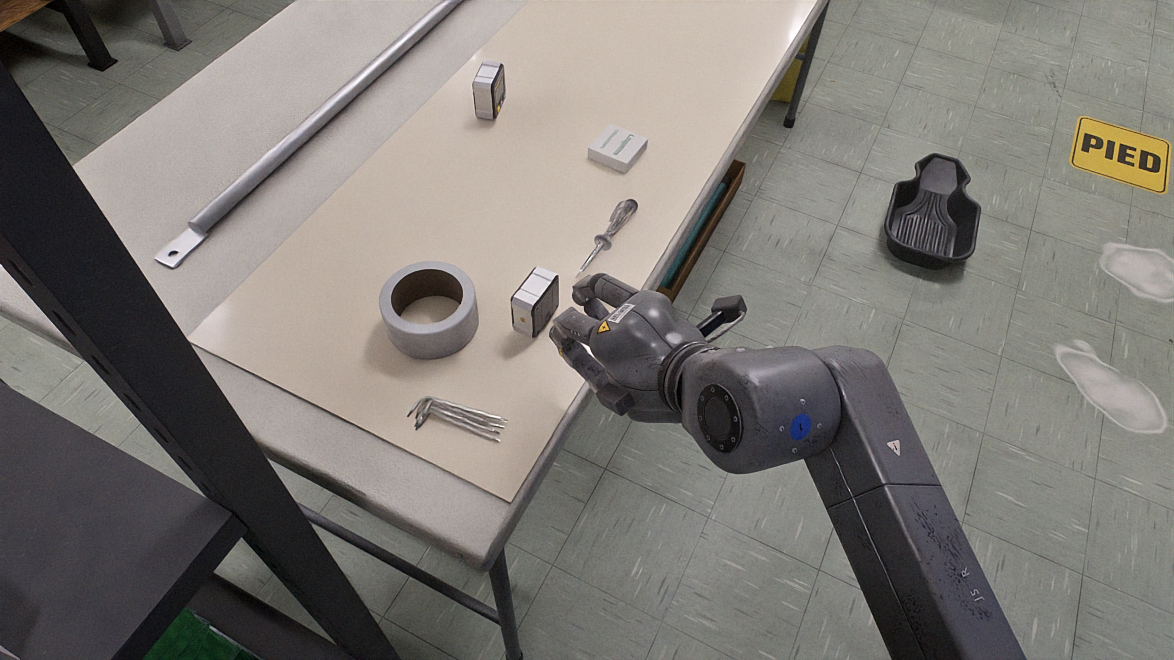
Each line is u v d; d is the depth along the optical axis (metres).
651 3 1.269
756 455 0.496
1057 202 2.093
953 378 1.749
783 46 1.208
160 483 0.565
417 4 1.256
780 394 0.495
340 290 0.902
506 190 1.006
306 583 0.700
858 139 2.225
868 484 0.517
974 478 1.604
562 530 1.516
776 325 1.824
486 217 0.976
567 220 0.977
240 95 1.109
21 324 0.898
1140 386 1.749
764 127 2.245
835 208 2.058
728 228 2.005
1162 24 2.613
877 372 0.545
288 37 1.194
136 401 0.438
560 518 1.530
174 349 0.437
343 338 0.862
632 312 0.614
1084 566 1.500
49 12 2.489
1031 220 2.050
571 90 1.131
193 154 1.035
